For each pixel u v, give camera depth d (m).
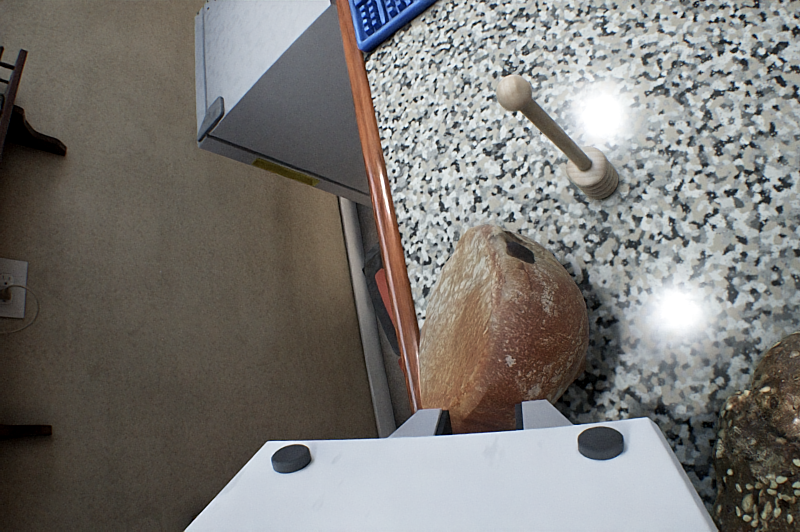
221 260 1.276
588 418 0.220
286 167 1.130
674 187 0.209
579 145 0.242
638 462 0.052
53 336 0.855
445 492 0.054
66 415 0.823
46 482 0.744
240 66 0.907
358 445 0.069
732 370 0.183
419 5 0.320
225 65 0.954
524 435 0.064
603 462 0.053
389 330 1.013
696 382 0.192
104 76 1.137
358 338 1.619
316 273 1.566
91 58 1.116
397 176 0.320
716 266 0.193
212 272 1.239
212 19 1.054
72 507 0.765
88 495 0.799
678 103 0.211
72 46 1.074
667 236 0.208
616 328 0.218
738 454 0.160
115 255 1.028
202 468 1.019
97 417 0.873
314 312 1.496
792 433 0.143
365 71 0.356
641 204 0.218
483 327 0.169
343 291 1.643
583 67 0.245
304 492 0.058
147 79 1.255
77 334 0.898
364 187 1.313
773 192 0.180
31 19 0.986
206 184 1.319
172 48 1.367
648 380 0.205
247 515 0.054
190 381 1.078
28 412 0.765
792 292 0.171
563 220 0.242
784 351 0.162
